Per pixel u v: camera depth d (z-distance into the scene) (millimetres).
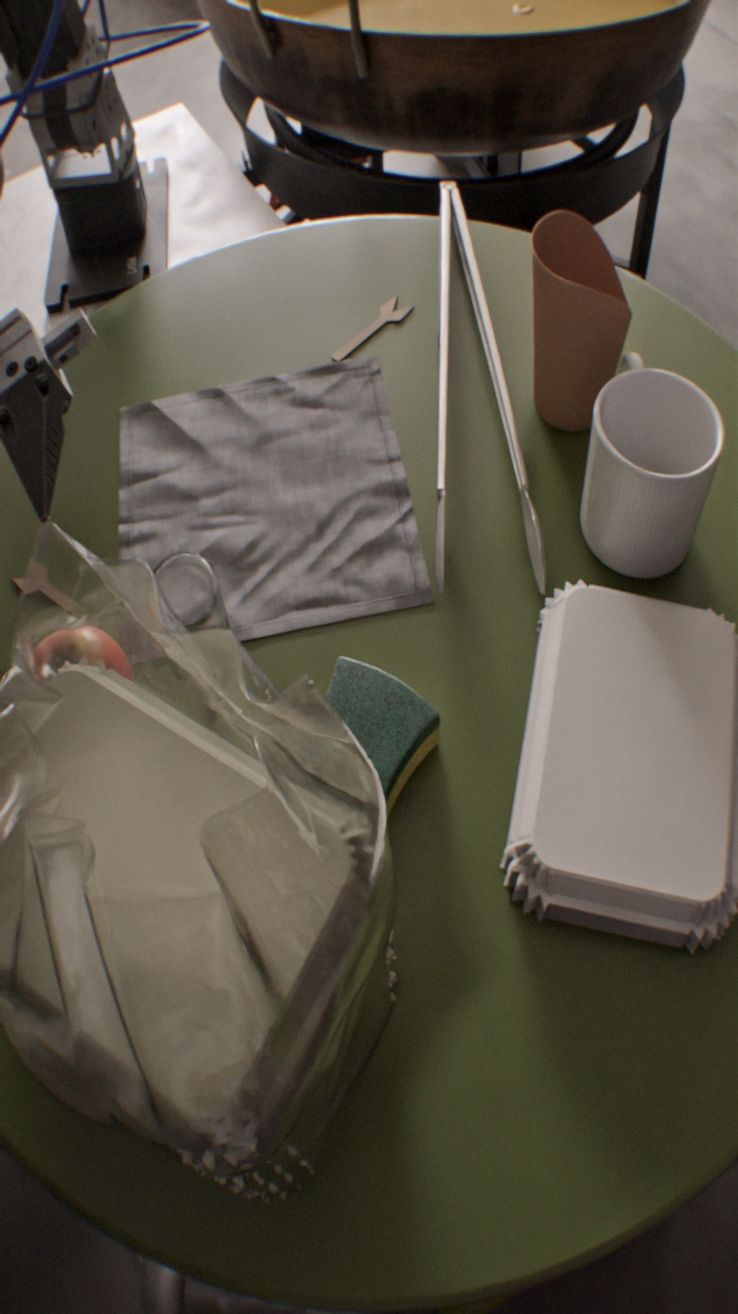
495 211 1099
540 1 1187
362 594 584
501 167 1214
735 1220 991
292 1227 404
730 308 1809
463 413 662
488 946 470
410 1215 405
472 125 992
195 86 2405
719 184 2050
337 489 628
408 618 575
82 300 830
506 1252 394
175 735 370
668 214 1984
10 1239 567
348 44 919
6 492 649
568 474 628
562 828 468
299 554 603
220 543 610
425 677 553
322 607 581
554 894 462
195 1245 401
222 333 722
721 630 522
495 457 639
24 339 477
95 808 356
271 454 649
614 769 483
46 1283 592
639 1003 449
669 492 511
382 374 686
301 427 661
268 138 2219
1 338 478
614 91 990
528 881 467
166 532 618
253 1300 684
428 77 934
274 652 567
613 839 463
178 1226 406
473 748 528
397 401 671
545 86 948
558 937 470
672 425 569
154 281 764
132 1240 402
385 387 679
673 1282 962
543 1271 388
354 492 626
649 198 1571
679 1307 947
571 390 615
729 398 661
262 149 1165
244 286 751
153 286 760
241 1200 411
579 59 923
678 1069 431
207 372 699
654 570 567
